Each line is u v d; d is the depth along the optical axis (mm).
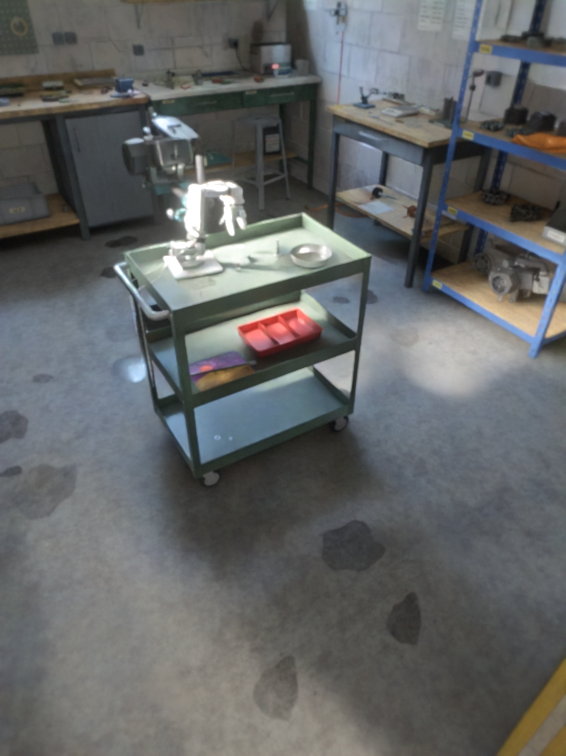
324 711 1539
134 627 1726
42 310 3234
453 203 3062
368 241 4035
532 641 1700
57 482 2193
